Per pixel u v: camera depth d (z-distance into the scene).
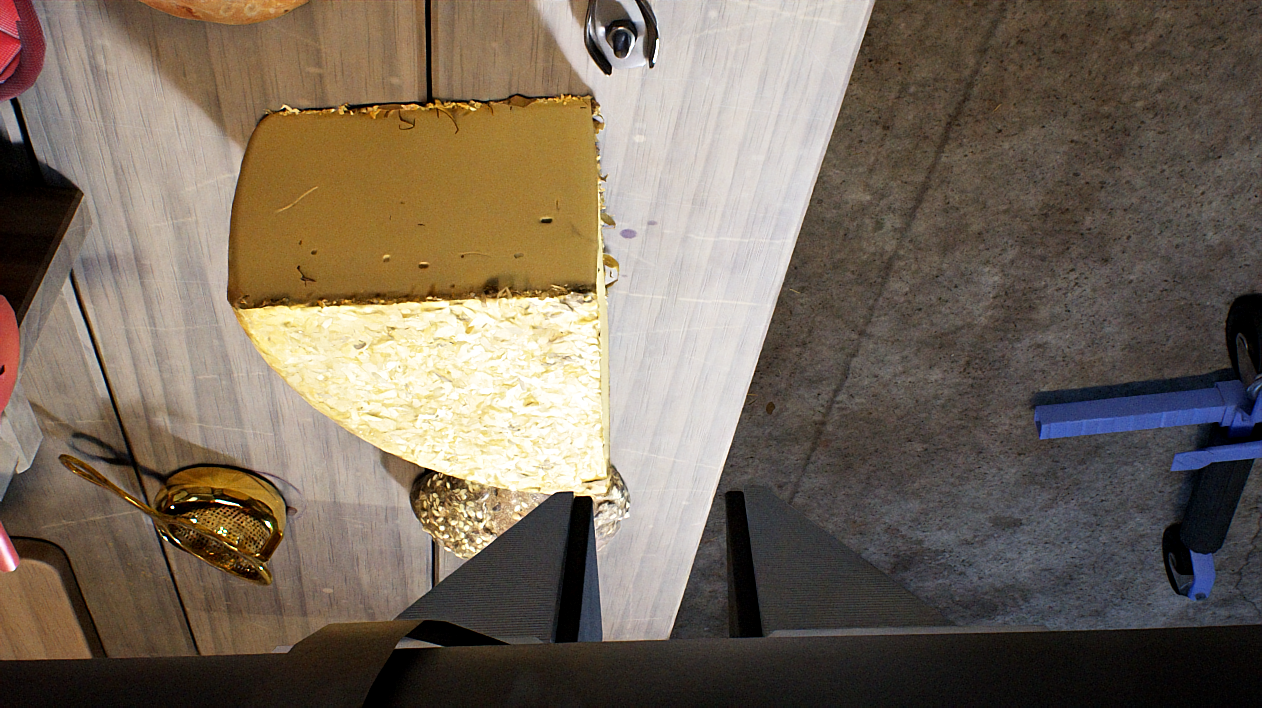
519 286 0.375
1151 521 2.107
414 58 0.424
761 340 0.542
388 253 0.387
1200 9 1.312
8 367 0.186
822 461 1.976
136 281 0.513
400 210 0.401
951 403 1.853
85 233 0.477
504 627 0.100
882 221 1.556
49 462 0.617
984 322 1.707
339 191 0.408
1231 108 1.415
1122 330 1.719
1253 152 1.466
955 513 2.093
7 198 0.462
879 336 1.732
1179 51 1.354
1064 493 2.042
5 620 0.716
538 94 0.435
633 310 0.525
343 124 0.434
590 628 0.114
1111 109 1.417
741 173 0.464
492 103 0.436
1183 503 2.063
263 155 0.424
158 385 0.568
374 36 0.417
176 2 0.377
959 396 1.839
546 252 0.384
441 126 0.429
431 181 0.410
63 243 0.455
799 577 0.105
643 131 0.448
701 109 0.440
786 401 1.852
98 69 0.429
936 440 1.928
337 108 0.441
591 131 0.422
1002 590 2.299
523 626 0.100
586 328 0.383
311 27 0.415
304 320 0.377
